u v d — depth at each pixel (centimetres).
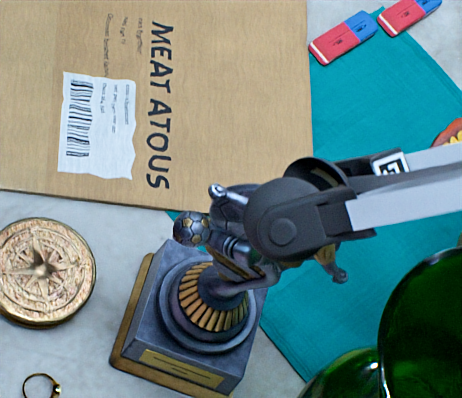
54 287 69.8
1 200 73.2
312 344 73.9
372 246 77.8
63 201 74.1
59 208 73.8
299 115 80.2
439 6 87.8
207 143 77.6
